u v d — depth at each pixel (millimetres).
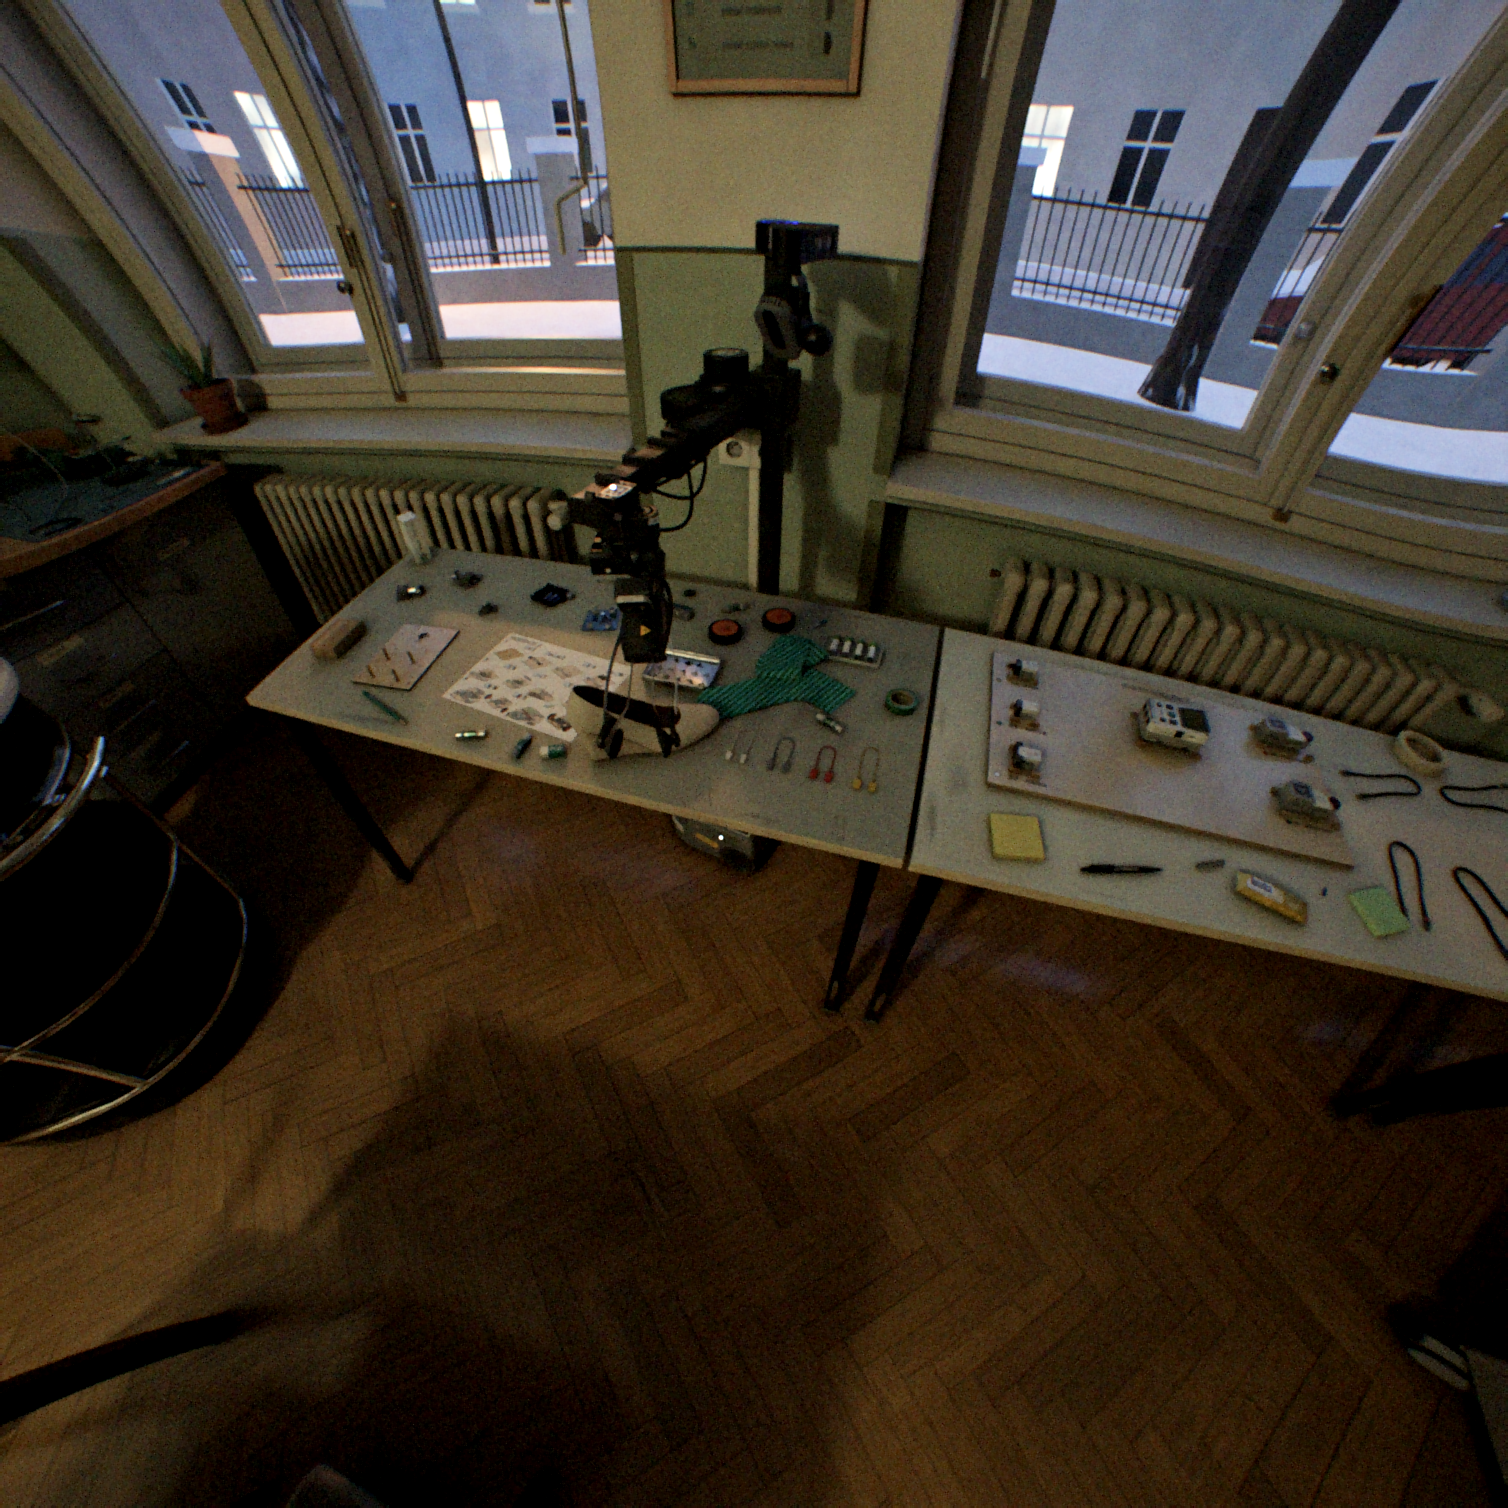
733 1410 945
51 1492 882
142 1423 910
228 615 1838
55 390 1681
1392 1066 1344
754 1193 1205
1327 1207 1146
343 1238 1083
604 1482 873
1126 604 1398
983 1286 1084
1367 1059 1358
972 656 1223
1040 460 1370
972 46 871
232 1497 862
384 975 1479
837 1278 1099
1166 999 1489
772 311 820
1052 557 1478
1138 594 1381
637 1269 1098
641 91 883
